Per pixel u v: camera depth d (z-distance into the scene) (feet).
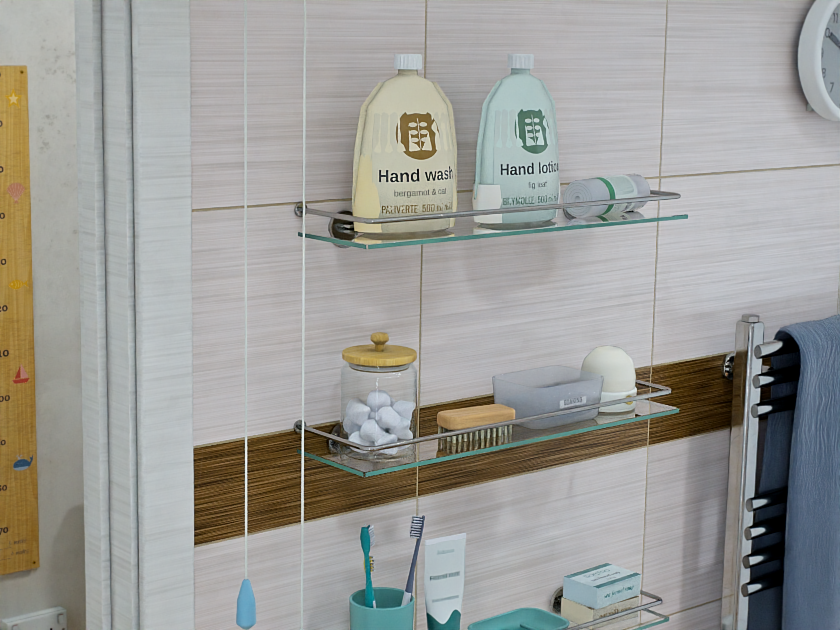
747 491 7.282
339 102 5.890
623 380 6.557
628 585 6.784
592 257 6.841
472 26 6.237
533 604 6.924
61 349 12.149
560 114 6.601
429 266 6.278
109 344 5.578
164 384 5.539
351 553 6.239
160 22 5.326
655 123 6.966
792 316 7.767
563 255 6.731
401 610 5.962
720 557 7.688
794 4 7.436
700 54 7.082
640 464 7.229
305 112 5.394
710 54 7.123
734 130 7.300
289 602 6.083
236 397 5.794
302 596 5.688
